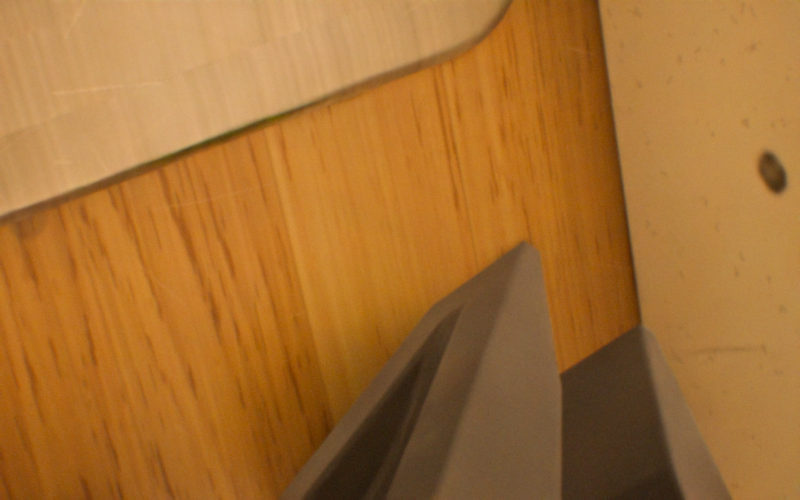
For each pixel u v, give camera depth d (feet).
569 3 1.197
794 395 1.163
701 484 0.372
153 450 1.143
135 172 1.060
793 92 1.038
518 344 0.355
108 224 1.073
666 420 0.382
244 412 1.169
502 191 1.220
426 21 1.127
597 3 1.209
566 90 1.220
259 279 1.142
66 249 1.064
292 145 1.122
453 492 0.298
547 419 0.341
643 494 0.372
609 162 1.261
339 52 1.102
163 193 1.086
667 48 1.140
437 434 0.320
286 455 1.199
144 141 1.053
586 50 1.217
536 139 1.220
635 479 0.376
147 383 1.124
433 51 1.138
